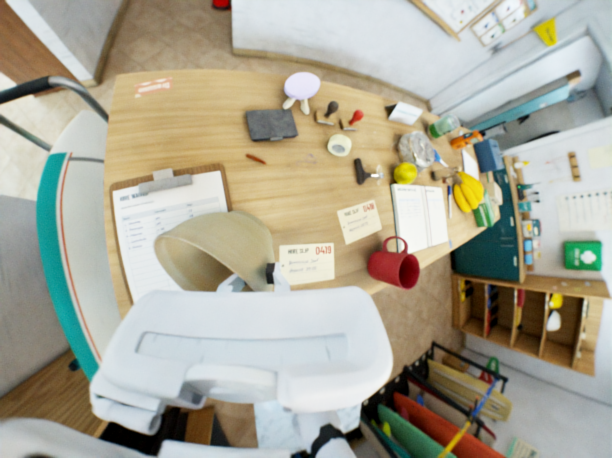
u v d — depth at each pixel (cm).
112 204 22.1
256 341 9.0
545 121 216.0
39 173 63.0
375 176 41.9
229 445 86.6
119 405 5.0
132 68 91.9
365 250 39.9
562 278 98.4
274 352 8.5
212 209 28.4
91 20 57.2
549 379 90.4
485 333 154.5
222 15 122.9
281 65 140.4
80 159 36.3
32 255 40.2
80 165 36.4
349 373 6.6
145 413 5.1
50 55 44.6
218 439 86.1
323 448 31.0
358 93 45.4
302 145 36.6
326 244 36.2
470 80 161.2
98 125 41.7
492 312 158.6
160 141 26.2
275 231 32.6
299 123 37.0
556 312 92.8
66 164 31.8
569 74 93.8
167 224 25.4
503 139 312.9
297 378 6.4
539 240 119.9
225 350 8.3
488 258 155.4
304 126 37.4
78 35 52.0
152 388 5.6
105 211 21.8
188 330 8.9
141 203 24.0
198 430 70.6
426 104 230.5
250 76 33.8
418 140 43.8
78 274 32.9
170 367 6.7
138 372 6.0
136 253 23.0
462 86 173.2
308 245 34.7
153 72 26.0
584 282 76.4
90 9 52.7
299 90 31.5
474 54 130.1
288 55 136.4
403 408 123.2
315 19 104.5
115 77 86.7
